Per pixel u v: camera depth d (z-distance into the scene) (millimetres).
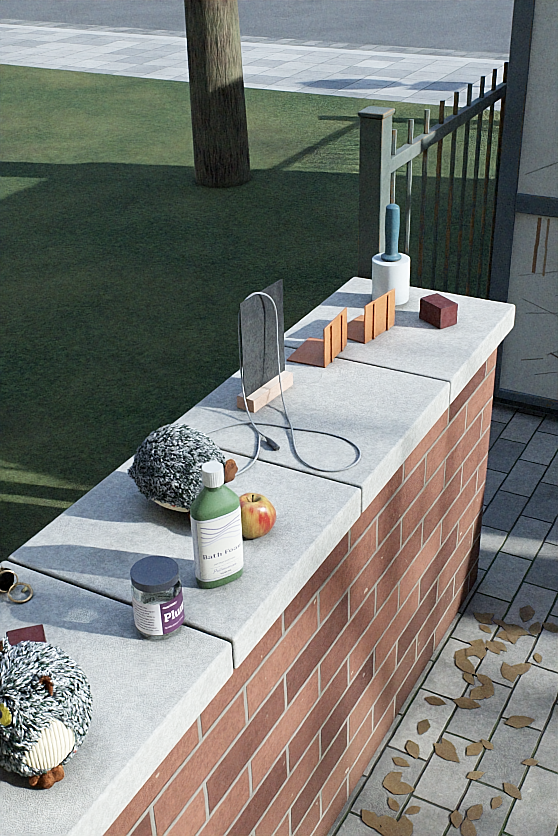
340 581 1847
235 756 1601
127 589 1533
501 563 2866
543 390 3513
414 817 2143
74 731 1204
